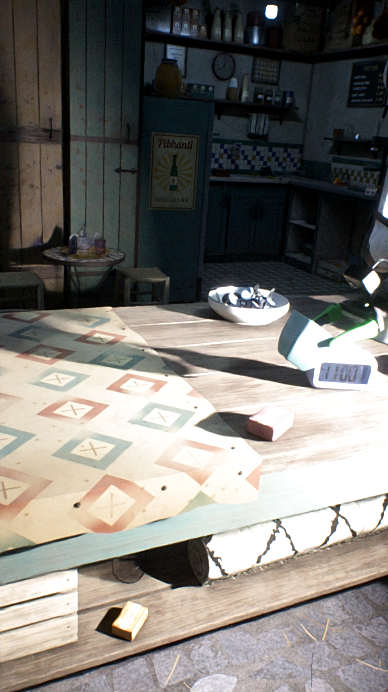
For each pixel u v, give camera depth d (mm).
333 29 5518
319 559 1557
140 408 1054
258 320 1535
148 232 4136
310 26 5773
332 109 5975
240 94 5881
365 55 5469
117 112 3493
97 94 3410
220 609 1369
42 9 3207
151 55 5497
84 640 1260
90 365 1225
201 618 1340
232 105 5993
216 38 5450
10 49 3214
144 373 1205
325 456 983
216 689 1394
